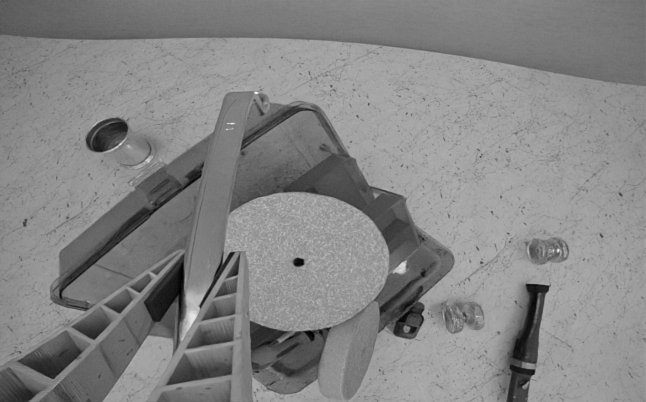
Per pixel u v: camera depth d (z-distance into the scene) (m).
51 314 0.456
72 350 0.056
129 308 0.064
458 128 0.571
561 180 0.541
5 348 0.438
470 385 0.430
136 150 0.492
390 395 0.427
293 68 0.611
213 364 0.055
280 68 0.611
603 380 0.431
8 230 0.501
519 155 0.556
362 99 0.587
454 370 0.439
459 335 0.457
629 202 0.529
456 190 0.532
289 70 0.609
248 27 0.728
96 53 0.636
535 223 0.515
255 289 0.256
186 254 0.091
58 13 0.682
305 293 0.260
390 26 0.689
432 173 0.542
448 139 0.563
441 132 0.567
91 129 0.454
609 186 0.539
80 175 0.537
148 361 0.437
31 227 0.503
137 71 0.615
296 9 0.654
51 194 0.524
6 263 0.482
